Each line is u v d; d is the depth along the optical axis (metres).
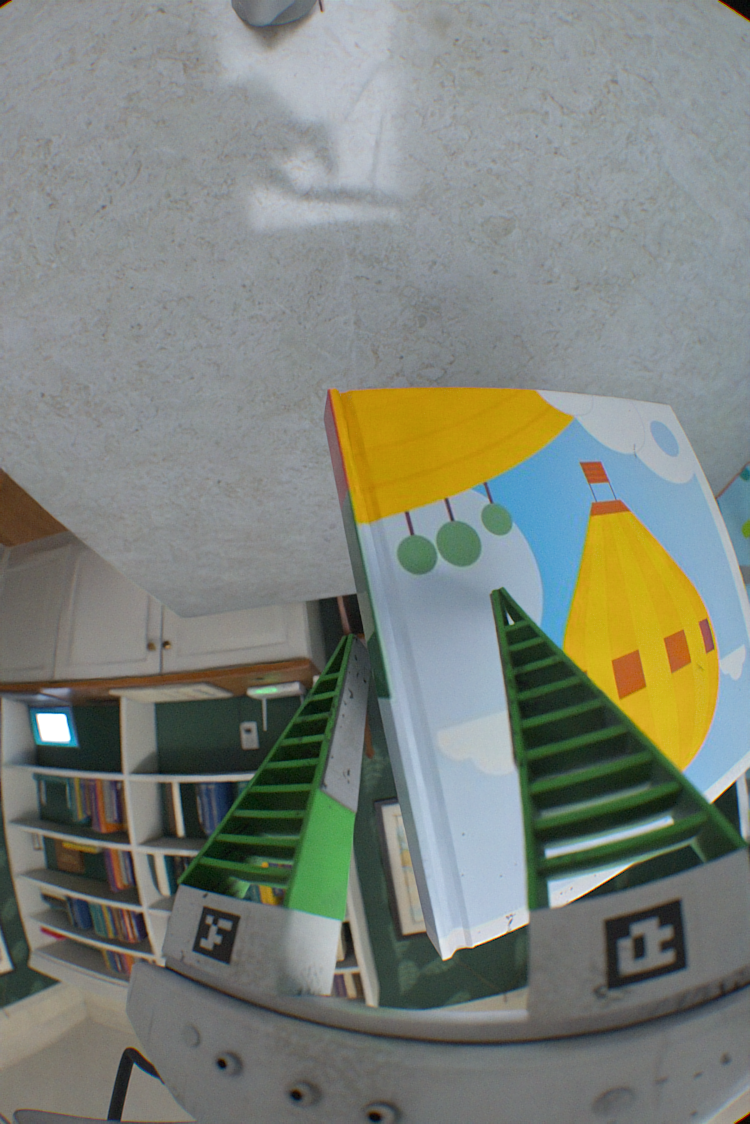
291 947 0.061
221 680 1.343
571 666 0.087
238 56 0.093
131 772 1.331
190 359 0.322
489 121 0.154
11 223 0.142
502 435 0.157
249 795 0.103
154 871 1.219
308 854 0.080
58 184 0.136
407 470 0.144
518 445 0.157
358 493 0.139
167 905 1.124
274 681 1.462
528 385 0.412
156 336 0.290
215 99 0.122
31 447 0.353
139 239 0.205
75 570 1.533
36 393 0.296
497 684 0.126
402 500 0.140
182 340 0.301
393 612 0.130
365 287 0.289
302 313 0.304
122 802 1.269
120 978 0.889
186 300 0.267
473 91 0.131
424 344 0.352
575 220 0.226
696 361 0.366
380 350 0.353
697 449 0.548
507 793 0.115
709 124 0.091
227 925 0.067
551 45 0.079
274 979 0.053
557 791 0.067
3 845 1.092
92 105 0.090
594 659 0.134
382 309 0.311
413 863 0.118
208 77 0.104
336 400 0.150
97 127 0.109
